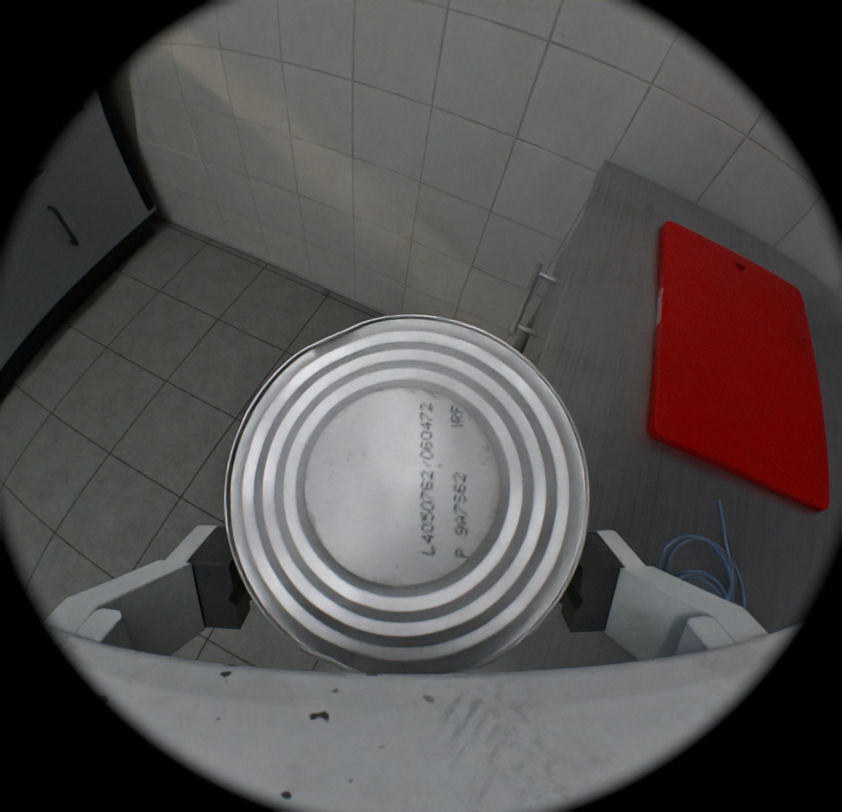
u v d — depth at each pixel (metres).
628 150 0.713
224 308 1.453
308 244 1.373
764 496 0.404
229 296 1.480
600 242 0.550
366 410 0.084
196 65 0.908
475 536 0.075
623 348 0.467
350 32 0.725
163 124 1.137
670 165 0.699
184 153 1.222
